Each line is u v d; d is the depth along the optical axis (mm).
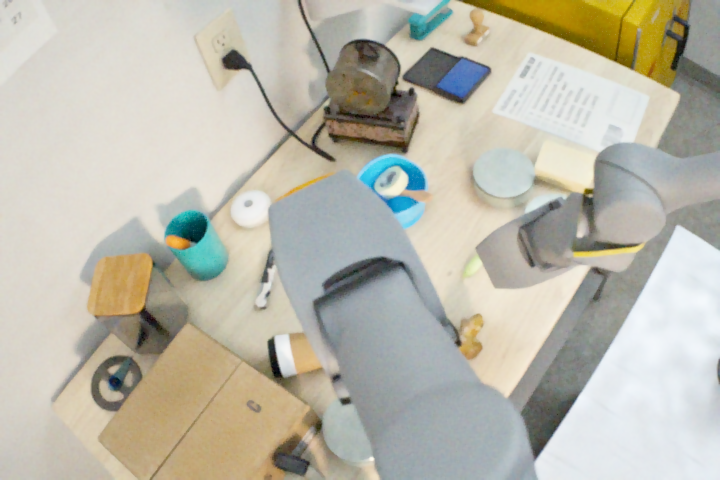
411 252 374
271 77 1065
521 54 1189
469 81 1150
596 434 790
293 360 883
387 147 1116
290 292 373
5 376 873
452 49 1222
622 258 549
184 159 996
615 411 800
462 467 232
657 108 1075
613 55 1239
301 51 1092
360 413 312
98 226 910
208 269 1009
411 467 242
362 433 838
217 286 1029
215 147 1043
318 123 1172
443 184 1057
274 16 985
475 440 240
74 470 1131
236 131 1066
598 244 541
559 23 1272
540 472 780
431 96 1163
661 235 1893
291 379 929
